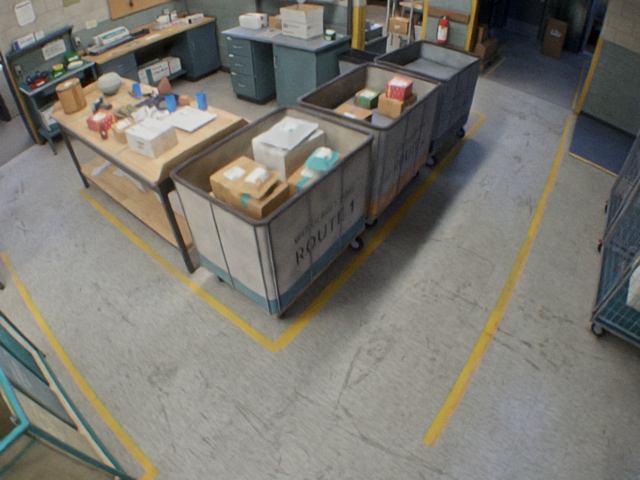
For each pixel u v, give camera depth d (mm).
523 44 6911
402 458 1750
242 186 1761
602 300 1963
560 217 3001
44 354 2104
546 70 5779
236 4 4368
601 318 2013
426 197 3178
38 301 2431
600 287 2221
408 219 2987
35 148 4087
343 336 2271
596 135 4030
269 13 4169
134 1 4201
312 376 2091
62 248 2817
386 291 2500
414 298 2455
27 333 2232
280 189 1818
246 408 1956
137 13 4356
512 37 7255
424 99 2516
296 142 2133
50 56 3685
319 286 2539
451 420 1877
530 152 3734
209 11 4723
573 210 3068
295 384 2058
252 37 3720
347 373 2100
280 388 2041
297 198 1753
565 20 6705
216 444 1809
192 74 4998
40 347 2163
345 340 2251
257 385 2053
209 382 2060
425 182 3326
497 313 2347
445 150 3707
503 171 3466
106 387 2004
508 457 1699
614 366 1994
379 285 2536
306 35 3439
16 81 3446
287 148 2092
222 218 1817
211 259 2241
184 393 2007
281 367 2132
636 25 3214
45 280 2575
